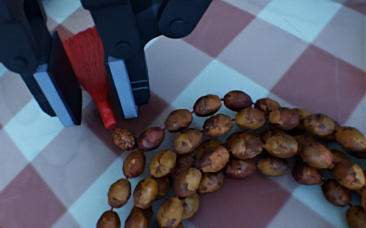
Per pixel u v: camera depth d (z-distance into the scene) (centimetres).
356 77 13.4
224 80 14.7
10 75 17.9
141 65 11.9
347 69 13.6
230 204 12.0
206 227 11.8
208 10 17.0
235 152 11.3
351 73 13.5
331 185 10.7
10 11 8.2
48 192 13.8
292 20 15.6
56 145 14.9
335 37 14.6
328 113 12.9
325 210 11.1
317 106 13.1
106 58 11.1
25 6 10.7
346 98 13.0
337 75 13.6
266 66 14.6
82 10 19.2
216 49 15.6
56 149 14.8
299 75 14.0
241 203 11.9
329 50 14.3
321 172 11.3
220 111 14.0
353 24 14.7
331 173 11.7
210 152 11.4
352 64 13.7
